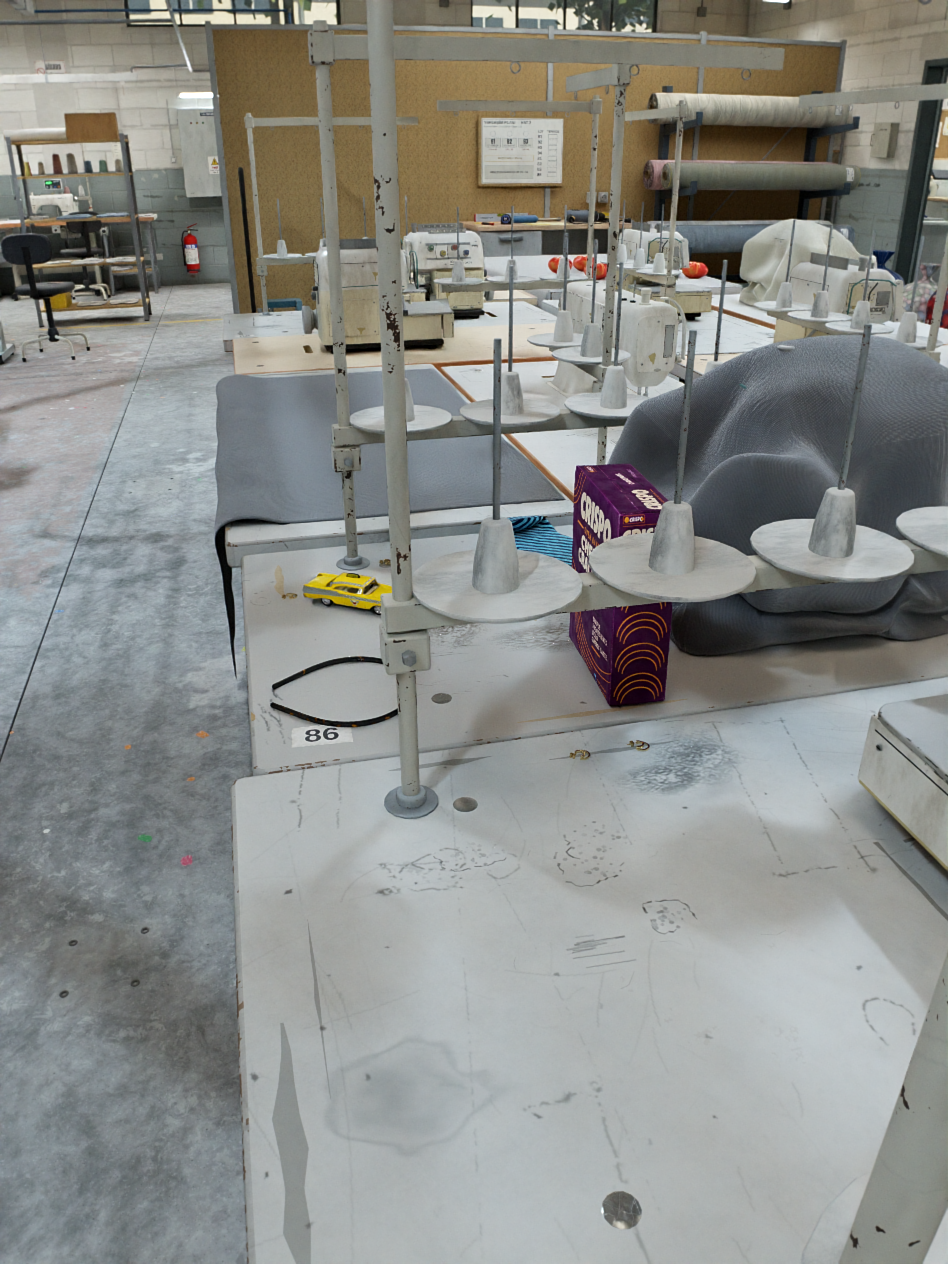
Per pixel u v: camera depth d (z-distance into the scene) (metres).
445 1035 0.602
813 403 1.054
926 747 0.705
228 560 1.379
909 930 0.678
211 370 6.196
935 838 0.697
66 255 9.043
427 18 9.798
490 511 1.478
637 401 1.328
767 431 1.053
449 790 0.836
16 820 2.008
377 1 0.544
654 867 0.744
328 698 0.997
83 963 1.649
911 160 8.267
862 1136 0.533
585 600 0.758
